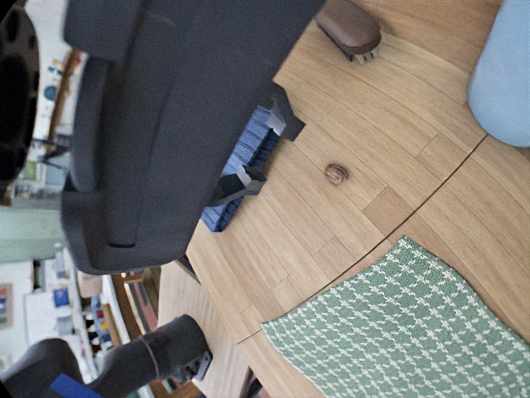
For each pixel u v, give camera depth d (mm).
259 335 257
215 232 289
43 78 1623
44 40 1346
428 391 140
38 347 194
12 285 1480
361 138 208
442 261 155
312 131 240
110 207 74
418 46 173
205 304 433
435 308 153
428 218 167
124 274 2545
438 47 161
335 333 203
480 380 115
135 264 104
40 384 151
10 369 135
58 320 1535
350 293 199
